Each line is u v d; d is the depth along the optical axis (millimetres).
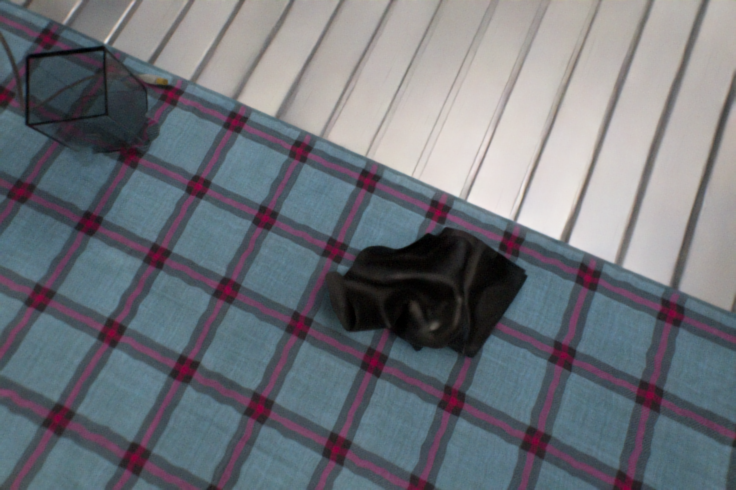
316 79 491
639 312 420
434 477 384
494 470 385
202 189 457
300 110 481
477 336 394
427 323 369
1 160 467
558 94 496
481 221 445
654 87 483
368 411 399
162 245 442
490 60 495
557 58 495
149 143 470
